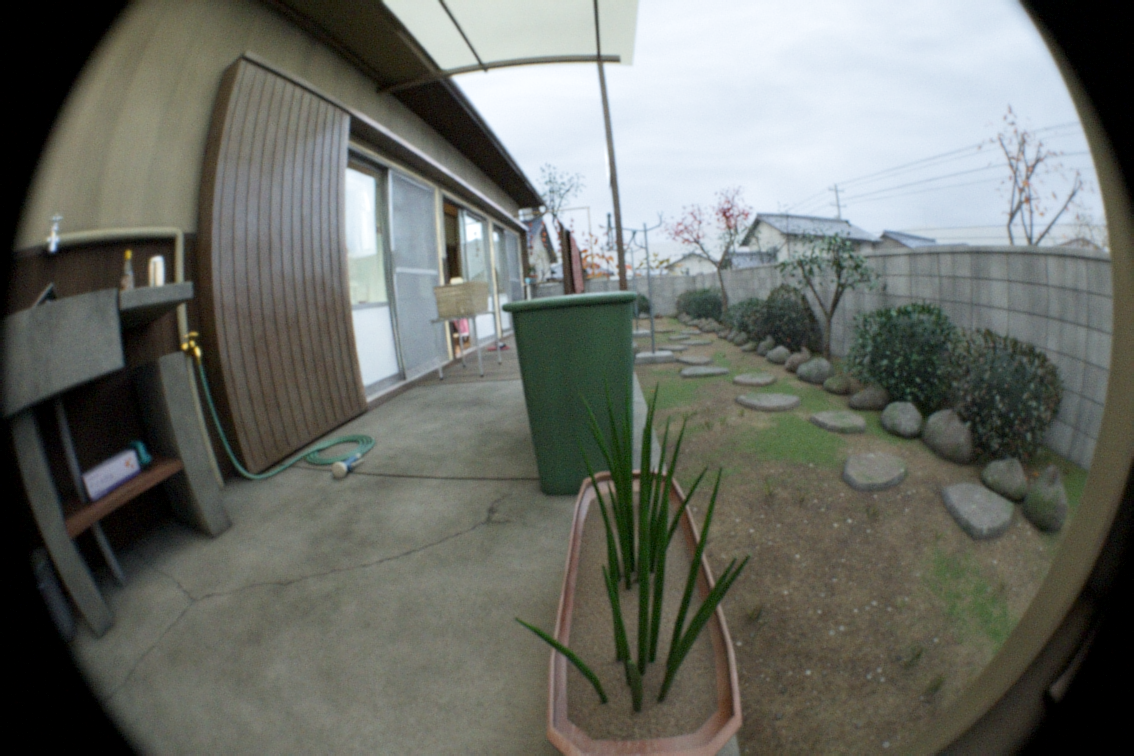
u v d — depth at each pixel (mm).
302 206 1340
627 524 463
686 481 1632
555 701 270
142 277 578
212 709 167
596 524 604
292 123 1127
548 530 824
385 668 412
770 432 2028
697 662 306
